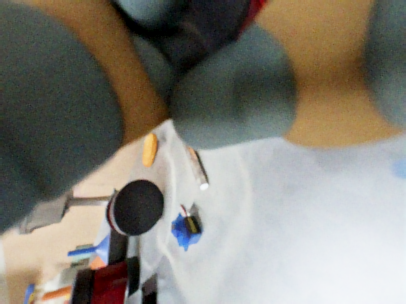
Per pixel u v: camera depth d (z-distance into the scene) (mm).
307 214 84
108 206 244
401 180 62
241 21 55
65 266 701
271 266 94
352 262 69
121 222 193
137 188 215
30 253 563
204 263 142
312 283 78
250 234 109
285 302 86
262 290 96
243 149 127
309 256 81
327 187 79
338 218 74
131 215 201
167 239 207
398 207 62
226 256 123
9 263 554
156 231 241
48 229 523
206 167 164
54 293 411
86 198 310
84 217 551
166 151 268
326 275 74
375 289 63
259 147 115
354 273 68
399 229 61
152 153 304
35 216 234
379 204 65
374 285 63
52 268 672
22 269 601
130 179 465
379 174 67
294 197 90
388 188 64
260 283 98
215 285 127
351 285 68
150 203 221
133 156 464
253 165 116
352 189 72
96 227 612
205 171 165
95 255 591
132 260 275
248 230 111
